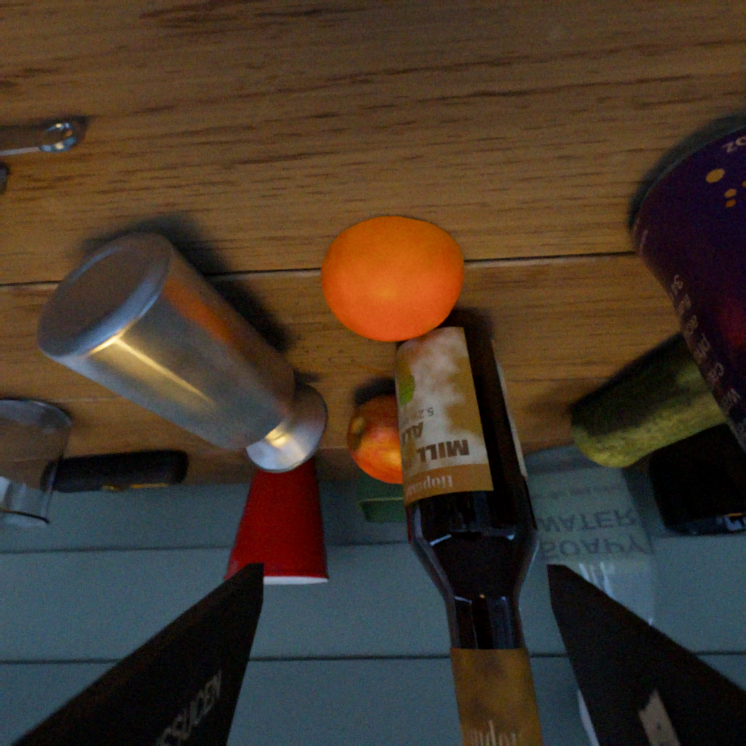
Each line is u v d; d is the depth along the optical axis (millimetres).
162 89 133
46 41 122
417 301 179
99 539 528
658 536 495
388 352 269
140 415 347
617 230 186
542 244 192
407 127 145
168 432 380
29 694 439
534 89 135
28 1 114
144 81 131
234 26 119
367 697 423
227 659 85
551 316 239
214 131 145
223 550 505
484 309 233
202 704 74
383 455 273
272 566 346
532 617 455
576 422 325
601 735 78
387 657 446
